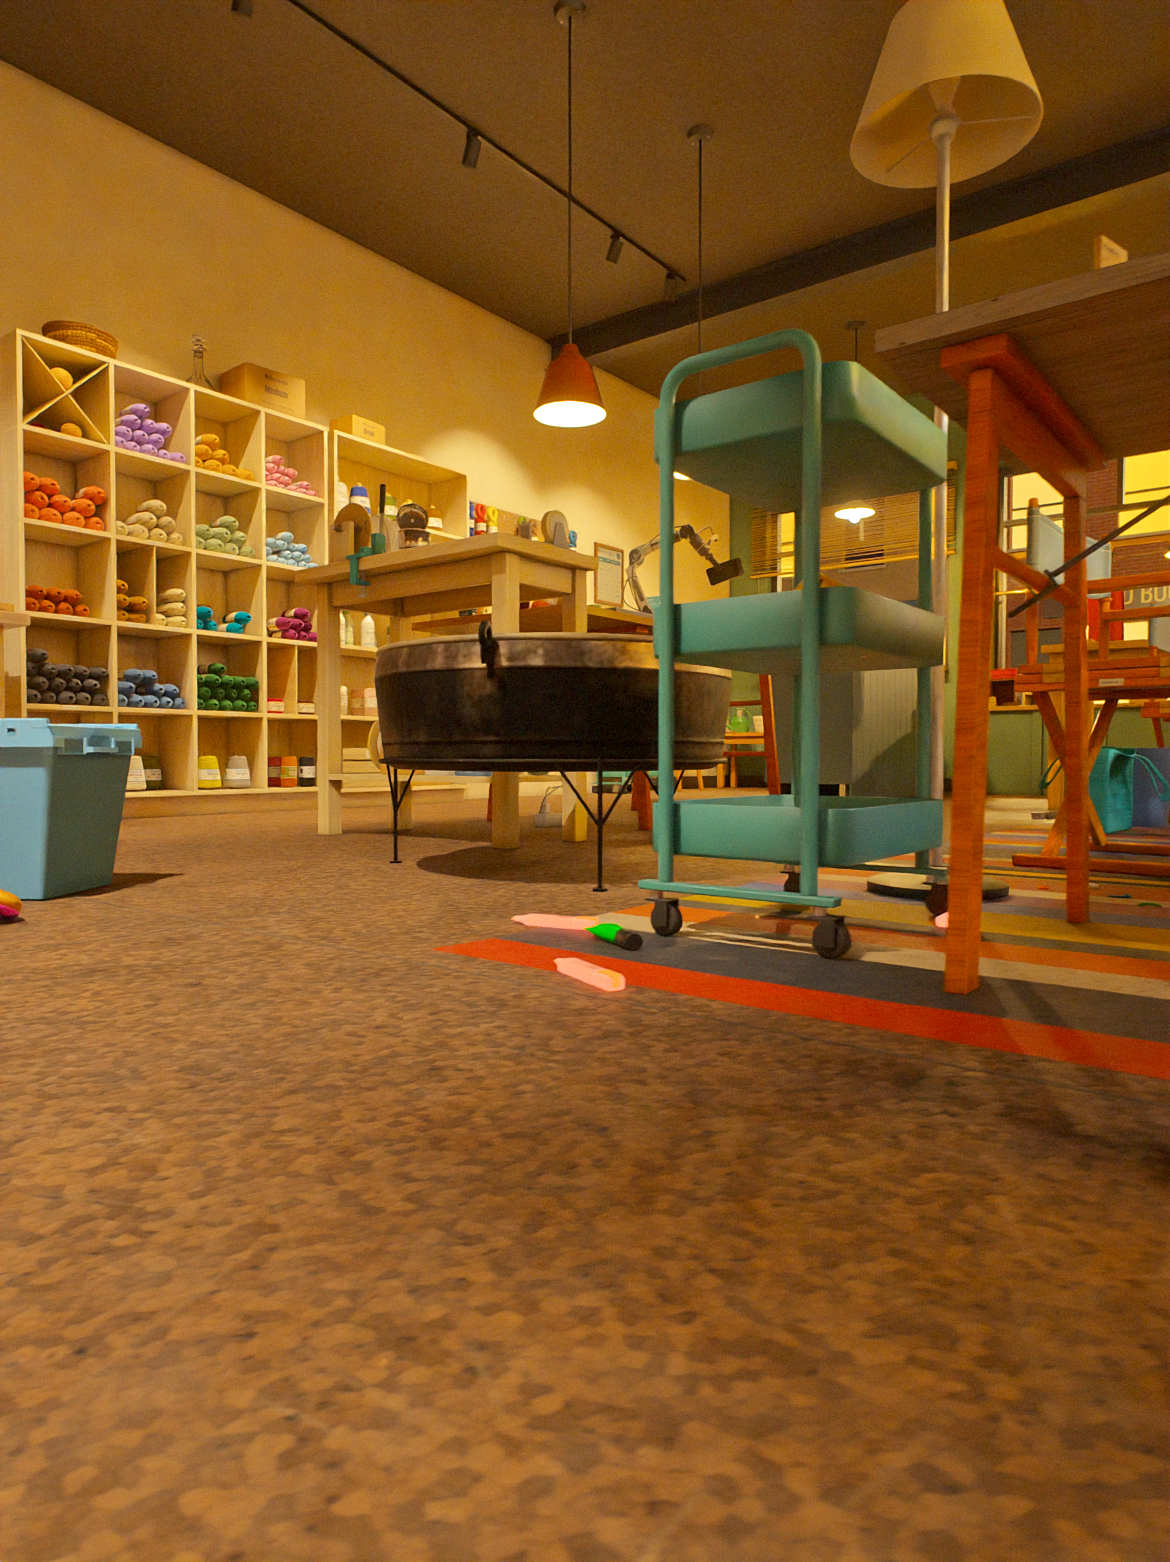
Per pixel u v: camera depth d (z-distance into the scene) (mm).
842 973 1163
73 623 3911
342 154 4477
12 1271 490
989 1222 542
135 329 4312
